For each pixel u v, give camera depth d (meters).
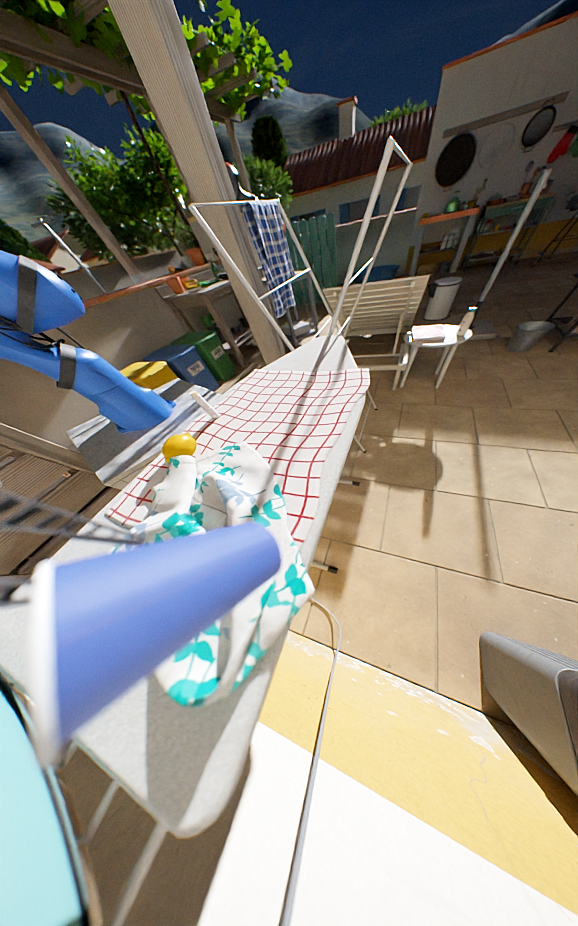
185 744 0.151
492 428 1.282
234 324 2.863
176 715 0.161
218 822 0.238
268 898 0.198
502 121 2.668
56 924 0.115
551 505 0.938
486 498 1.008
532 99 2.508
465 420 1.360
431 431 1.344
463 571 0.829
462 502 1.010
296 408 0.406
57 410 1.488
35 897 0.119
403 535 0.954
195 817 0.131
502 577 0.798
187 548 0.108
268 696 0.444
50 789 0.154
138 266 4.317
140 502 0.309
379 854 0.249
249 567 0.116
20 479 0.523
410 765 0.375
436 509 1.008
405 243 3.875
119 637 0.071
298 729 0.385
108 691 0.067
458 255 3.590
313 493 0.272
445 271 3.885
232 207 0.680
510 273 3.238
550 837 0.320
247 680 0.168
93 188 3.430
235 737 0.150
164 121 0.535
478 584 0.794
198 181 0.617
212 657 0.177
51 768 0.160
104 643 0.068
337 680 0.566
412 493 1.082
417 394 1.618
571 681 0.401
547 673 0.447
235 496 0.247
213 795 0.135
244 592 0.112
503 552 0.849
